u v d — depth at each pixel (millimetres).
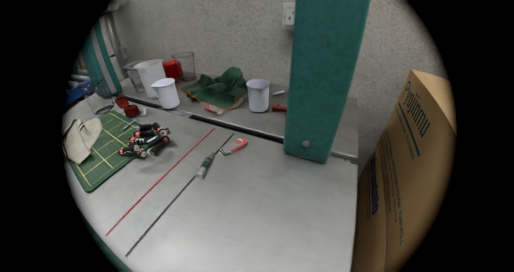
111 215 222
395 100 515
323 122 248
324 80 214
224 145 342
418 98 318
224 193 257
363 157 686
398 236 258
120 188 261
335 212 228
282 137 358
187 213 231
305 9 177
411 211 246
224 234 209
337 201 241
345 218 220
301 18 184
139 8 718
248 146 338
